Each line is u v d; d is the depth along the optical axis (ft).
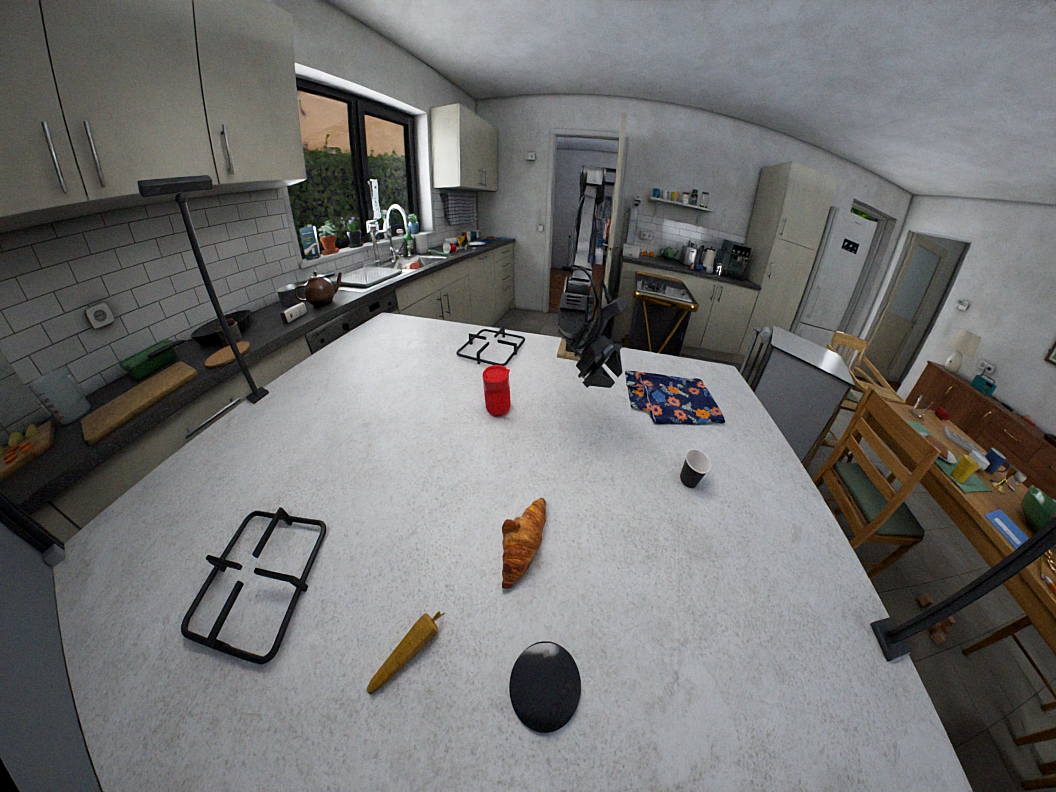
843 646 0.665
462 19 3.752
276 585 0.760
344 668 0.623
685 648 0.839
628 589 1.085
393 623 0.828
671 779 0.454
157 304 1.437
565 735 0.594
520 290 11.416
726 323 8.227
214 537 0.773
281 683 0.480
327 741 0.406
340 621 0.760
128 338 1.130
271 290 3.100
